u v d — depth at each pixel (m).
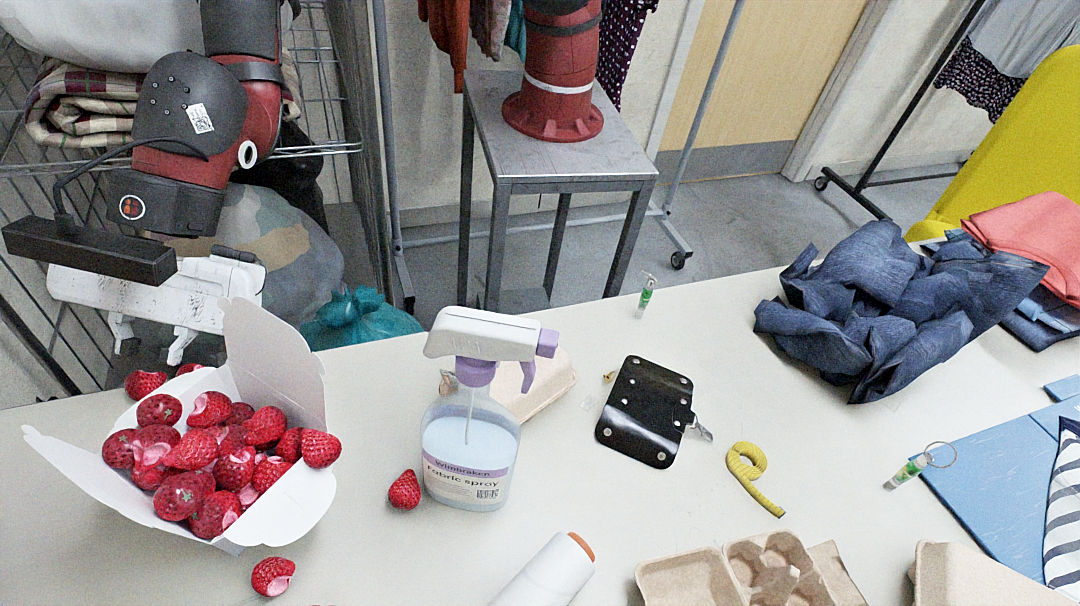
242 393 0.552
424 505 0.555
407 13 1.630
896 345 0.670
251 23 0.655
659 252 2.284
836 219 2.647
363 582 0.499
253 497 0.489
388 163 1.624
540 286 2.046
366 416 0.616
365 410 0.621
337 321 0.863
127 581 0.475
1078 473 0.676
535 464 0.603
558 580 0.473
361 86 0.928
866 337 0.655
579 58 0.973
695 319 0.796
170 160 0.529
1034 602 0.497
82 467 0.392
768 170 2.840
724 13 2.093
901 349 0.679
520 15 1.339
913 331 0.685
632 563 0.542
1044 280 0.842
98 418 0.573
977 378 0.788
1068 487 0.659
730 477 0.623
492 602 0.467
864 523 0.606
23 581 0.465
